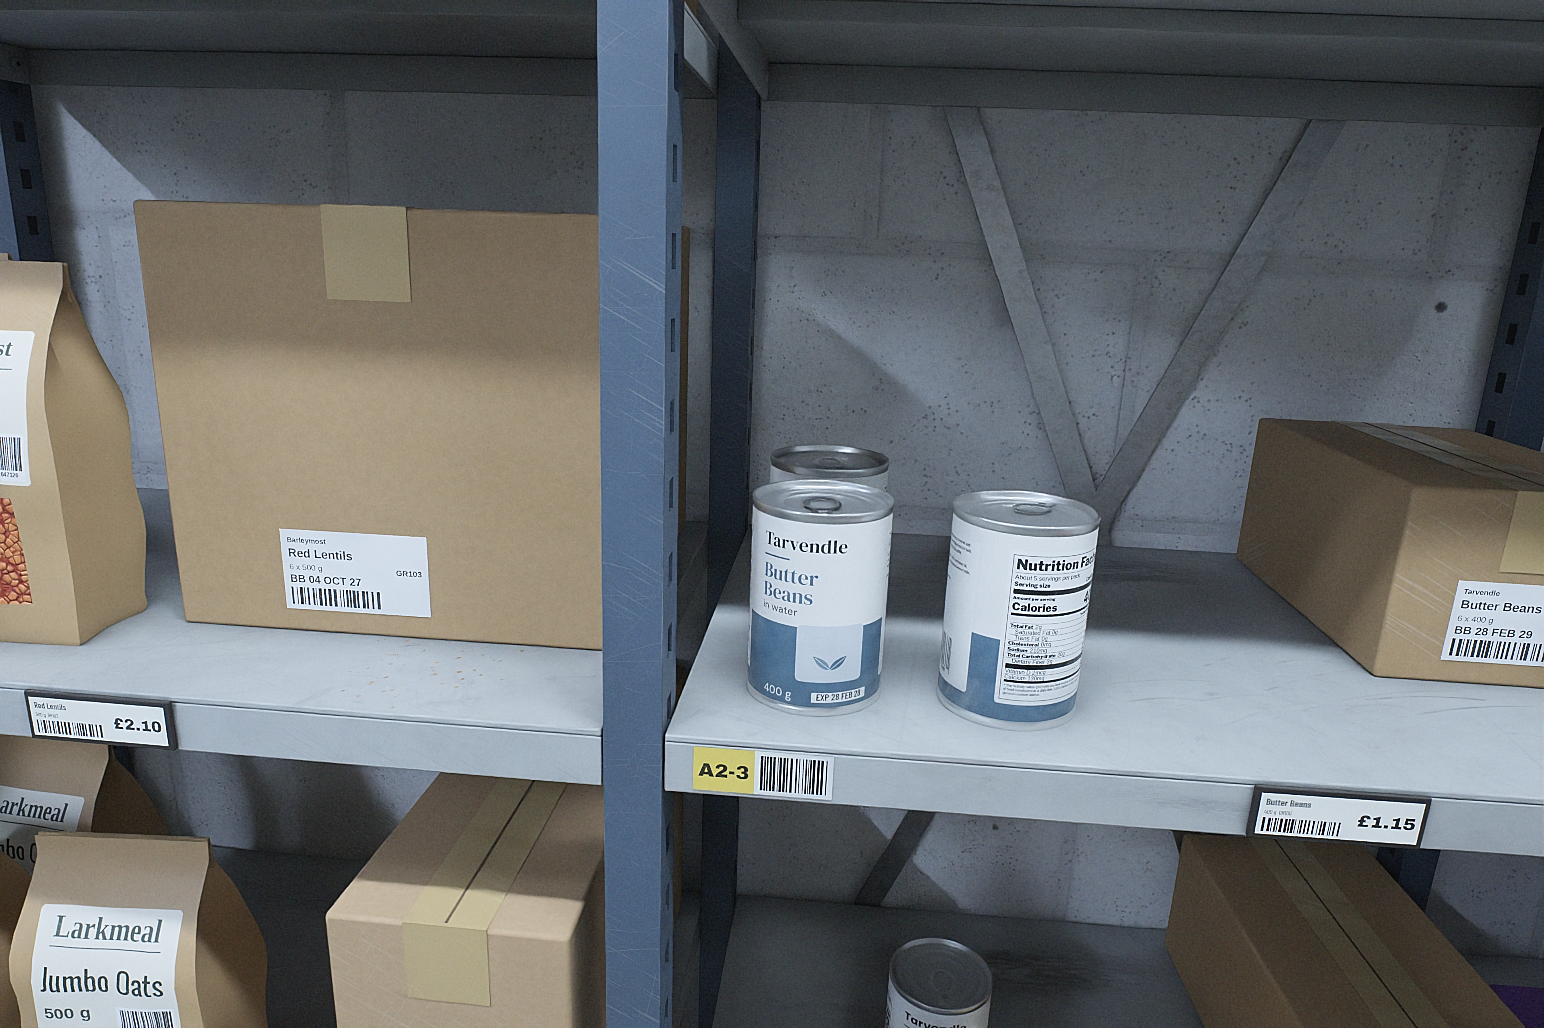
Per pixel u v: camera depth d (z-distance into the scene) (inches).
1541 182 28.47
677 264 17.78
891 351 32.25
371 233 20.67
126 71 31.43
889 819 36.75
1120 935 36.13
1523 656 22.48
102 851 24.48
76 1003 24.02
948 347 32.06
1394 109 28.63
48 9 23.44
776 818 37.15
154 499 33.89
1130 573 30.02
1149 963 34.72
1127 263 31.01
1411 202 29.74
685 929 35.60
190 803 39.26
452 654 22.33
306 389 21.69
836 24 22.28
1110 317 31.38
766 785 19.16
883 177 30.88
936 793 18.92
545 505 21.97
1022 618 19.15
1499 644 22.47
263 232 20.86
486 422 21.58
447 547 22.42
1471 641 22.51
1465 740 20.04
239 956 26.05
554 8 22.48
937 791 18.90
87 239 33.56
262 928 34.69
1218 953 31.04
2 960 25.38
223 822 39.35
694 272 32.12
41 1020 24.08
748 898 37.44
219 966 25.23
